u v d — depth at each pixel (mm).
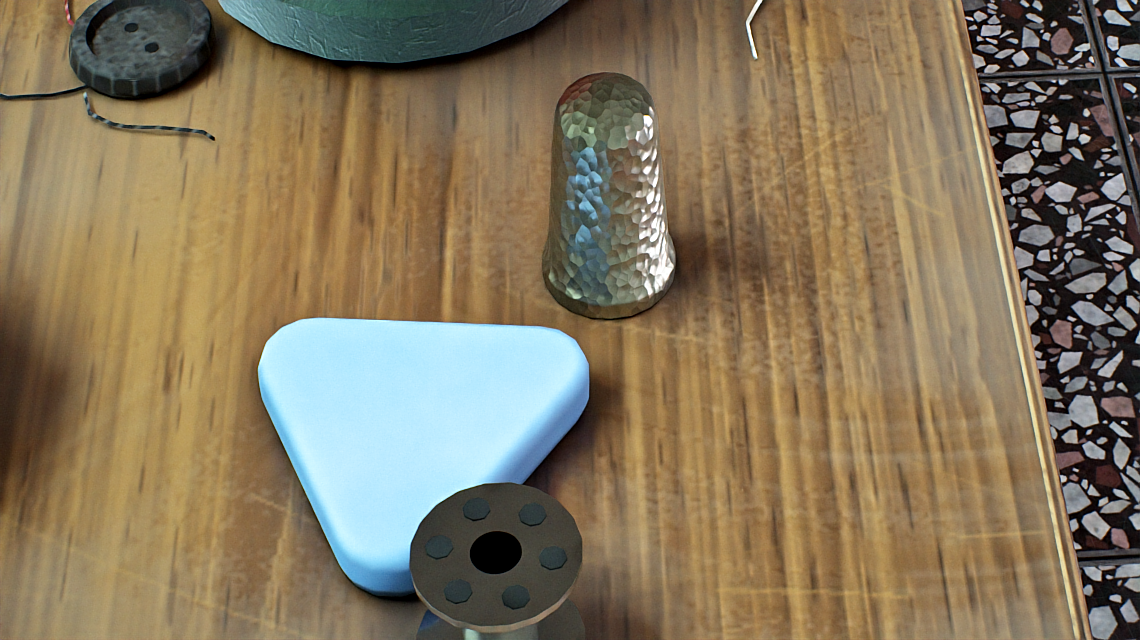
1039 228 1752
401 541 331
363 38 407
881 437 351
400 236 383
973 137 395
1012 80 1865
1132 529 1557
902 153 392
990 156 393
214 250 382
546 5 415
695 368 361
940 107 400
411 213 386
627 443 352
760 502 343
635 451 350
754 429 353
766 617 329
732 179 389
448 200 388
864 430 352
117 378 364
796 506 342
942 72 406
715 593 332
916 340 364
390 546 331
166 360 366
